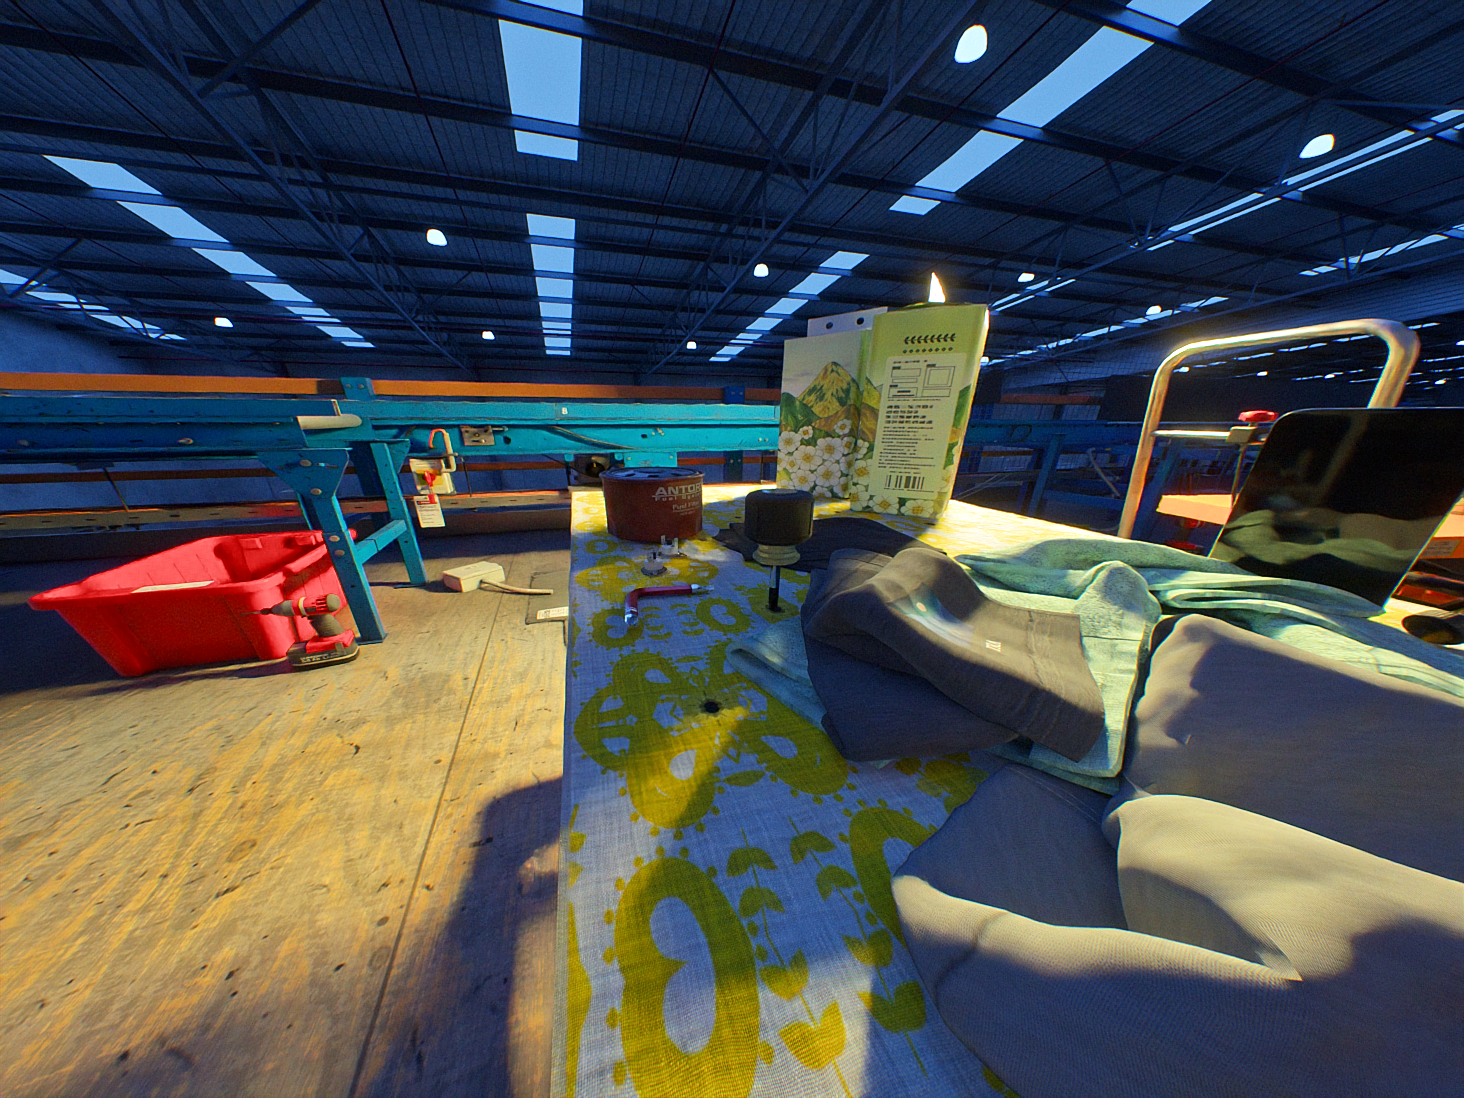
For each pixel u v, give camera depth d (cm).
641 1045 9.2
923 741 15.9
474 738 91.4
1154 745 14.7
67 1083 44.1
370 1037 47.4
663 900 11.9
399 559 205.2
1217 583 27.4
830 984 10.2
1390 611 30.0
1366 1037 6.9
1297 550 29.4
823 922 11.4
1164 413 345.3
